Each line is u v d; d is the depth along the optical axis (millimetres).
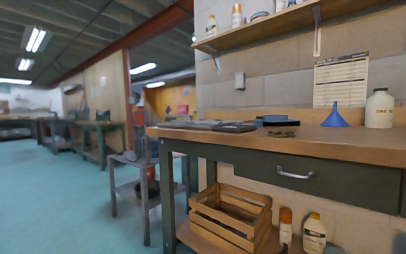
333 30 848
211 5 1295
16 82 6625
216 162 1347
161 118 9054
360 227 847
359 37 791
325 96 890
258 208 1055
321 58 889
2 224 1474
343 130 642
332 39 854
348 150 402
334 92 865
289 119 910
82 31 2581
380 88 688
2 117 6404
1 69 4792
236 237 816
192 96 6788
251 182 1207
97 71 3696
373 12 755
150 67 4686
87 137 4529
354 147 395
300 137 506
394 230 771
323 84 892
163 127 946
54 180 2435
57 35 3030
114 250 1166
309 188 505
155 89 9176
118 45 3097
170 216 968
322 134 554
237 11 1042
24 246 1220
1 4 2009
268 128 771
